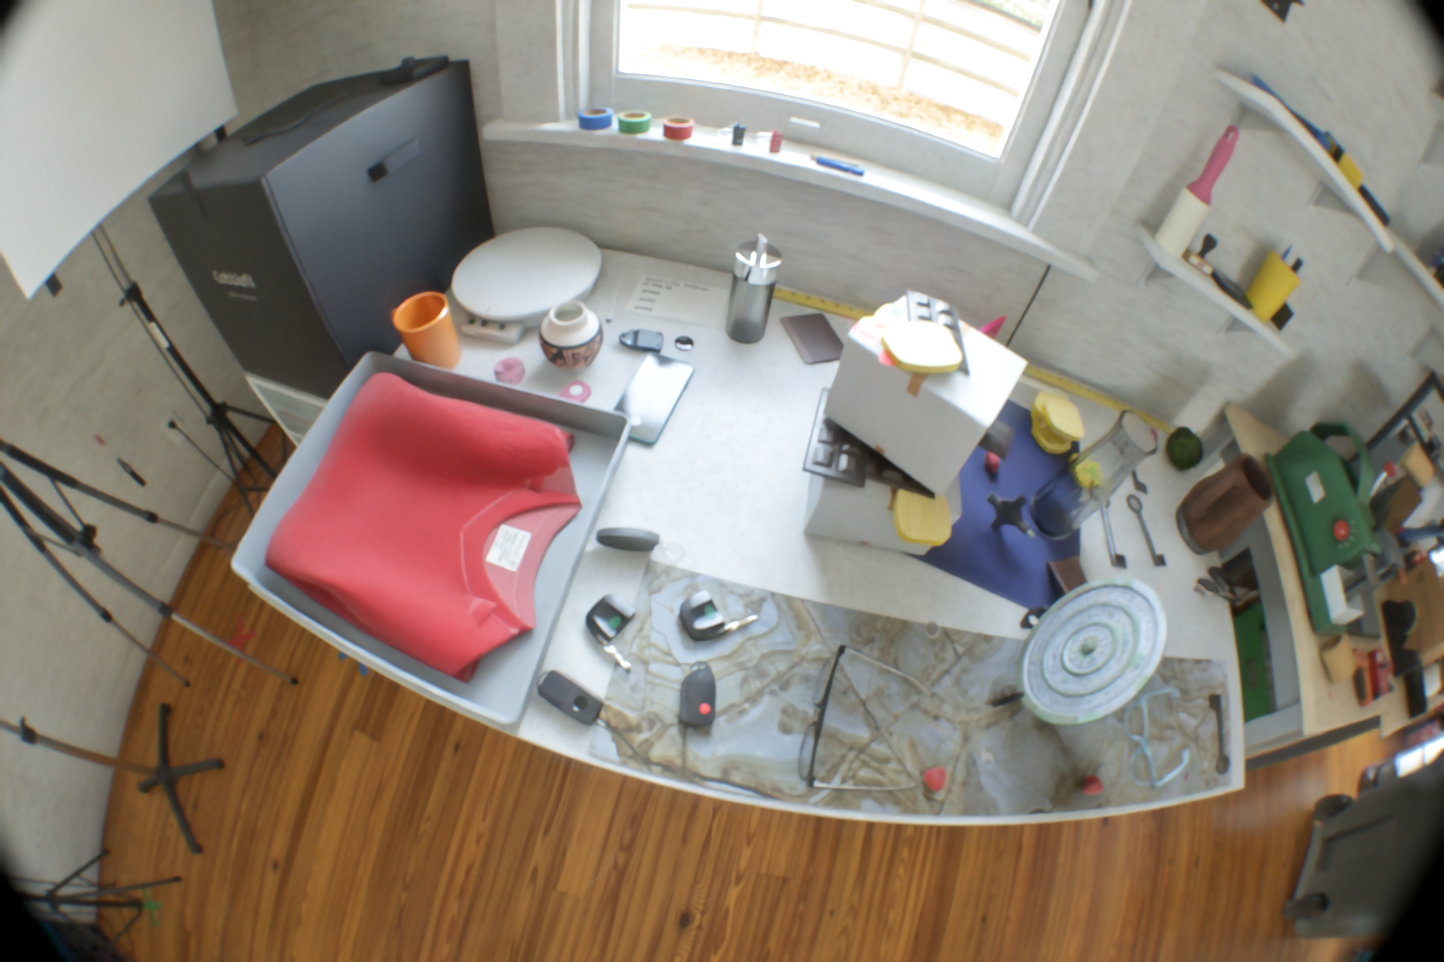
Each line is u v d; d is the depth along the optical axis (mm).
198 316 980
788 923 813
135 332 742
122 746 607
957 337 475
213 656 920
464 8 527
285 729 880
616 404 649
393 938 634
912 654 500
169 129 350
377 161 502
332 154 422
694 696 445
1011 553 584
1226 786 368
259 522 448
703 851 915
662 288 808
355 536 469
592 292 789
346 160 448
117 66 187
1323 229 361
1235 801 860
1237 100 327
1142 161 484
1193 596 562
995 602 546
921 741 443
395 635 411
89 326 565
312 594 437
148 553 876
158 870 429
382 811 835
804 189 714
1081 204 567
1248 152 373
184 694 816
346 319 553
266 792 758
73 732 419
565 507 555
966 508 618
